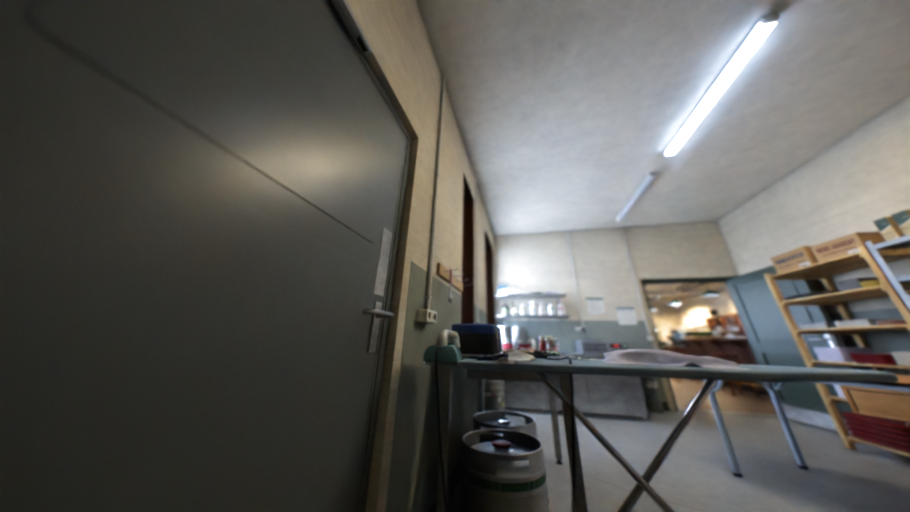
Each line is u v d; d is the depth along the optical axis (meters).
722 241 3.895
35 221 0.274
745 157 2.673
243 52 0.507
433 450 1.193
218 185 0.448
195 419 0.391
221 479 0.417
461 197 2.252
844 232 2.452
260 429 0.482
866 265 2.240
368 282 0.860
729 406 3.547
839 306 2.491
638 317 3.738
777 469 1.750
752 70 1.829
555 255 4.366
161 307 0.364
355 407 0.748
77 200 0.302
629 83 1.936
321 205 0.677
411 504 0.950
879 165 2.181
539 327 3.972
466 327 1.349
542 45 1.699
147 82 0.368
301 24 0.659
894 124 2.077
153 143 0.371
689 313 10.564
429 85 1.587
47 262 0.279
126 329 0.331
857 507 1.348
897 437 1.846
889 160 2.121
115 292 0.324
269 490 0.489
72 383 0.288
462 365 0.838
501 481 1.070
